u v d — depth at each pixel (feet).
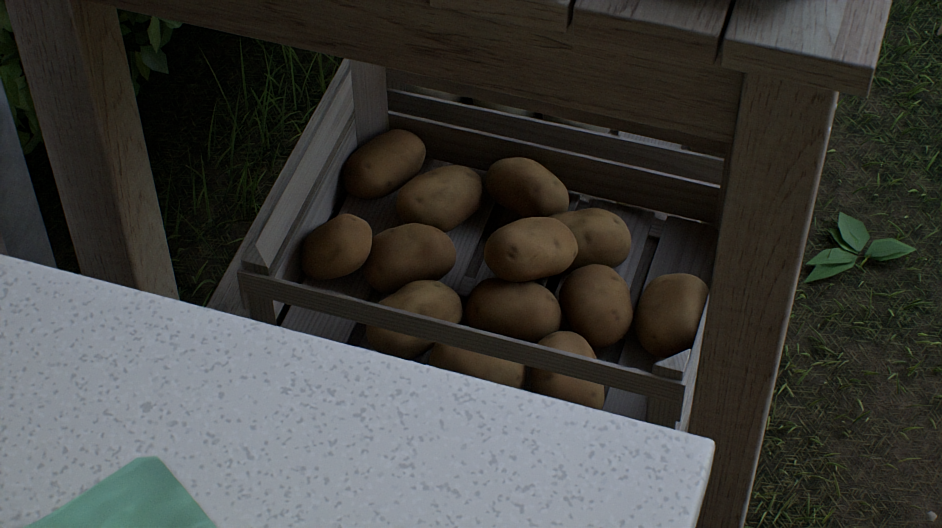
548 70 3.462
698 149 5.469
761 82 3.245
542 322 4.959
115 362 2.578
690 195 5.327
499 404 2.514
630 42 3.191
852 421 5.873
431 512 2.391
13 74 6.028
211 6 3.652
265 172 6.727
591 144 5.515
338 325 5.147
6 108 3.429
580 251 5.159
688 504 2.392
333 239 5.040
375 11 3.500
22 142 5.904
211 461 2.455
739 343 3.841
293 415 2.507
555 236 5.012
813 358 6.058
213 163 6.765
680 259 5.300
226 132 6.881
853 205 6.550
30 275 2.698
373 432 2.484
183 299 6.295
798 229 3.507
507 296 5.000
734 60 3.140
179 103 7.000
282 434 2.484
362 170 5.372
